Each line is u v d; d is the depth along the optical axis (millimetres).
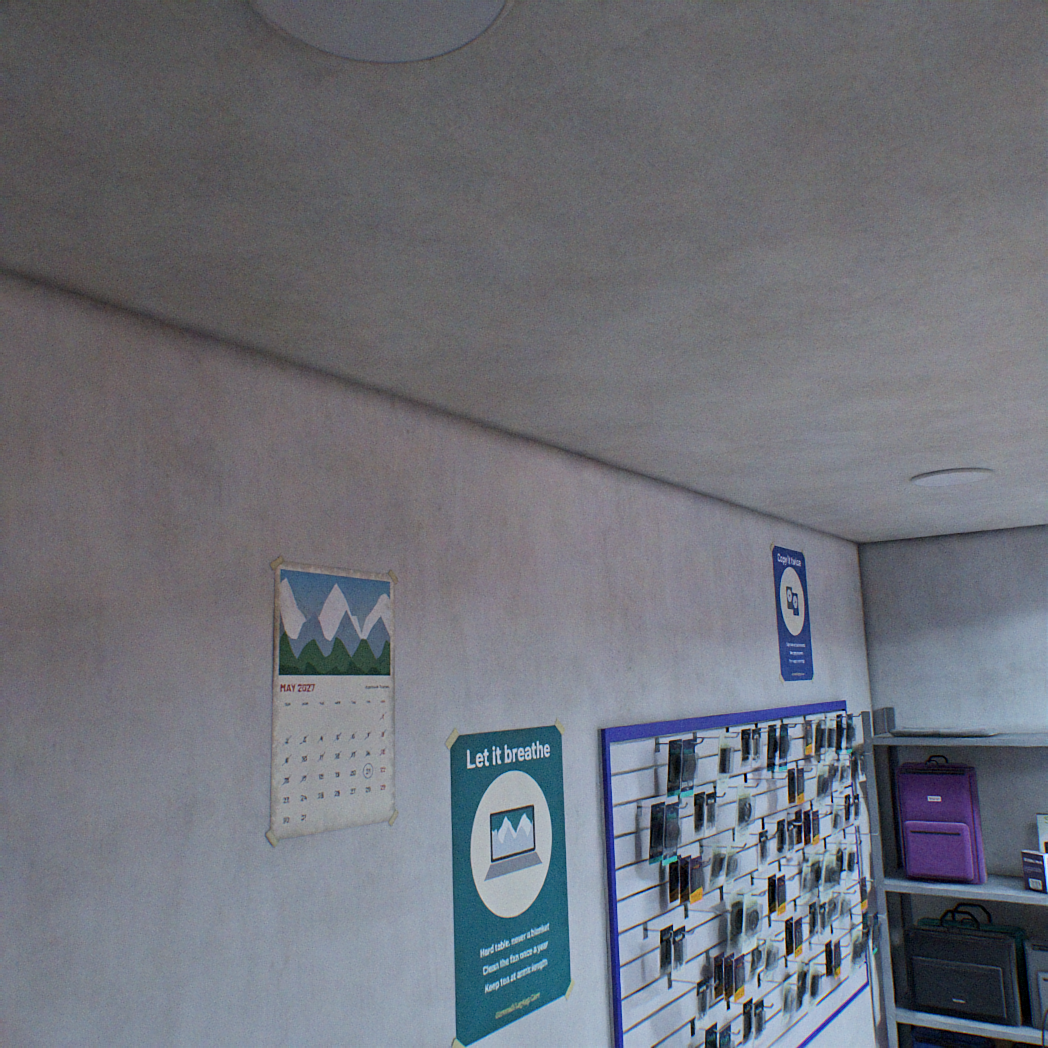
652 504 2883
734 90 982
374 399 1934
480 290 1463
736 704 3221
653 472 2819
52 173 1095
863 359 1852
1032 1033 3685
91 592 1395
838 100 1005
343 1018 1689
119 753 1402
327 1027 1658
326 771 1719
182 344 1572
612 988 2386
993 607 4236
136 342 1502
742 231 1297
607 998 2382
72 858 1328
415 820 1894
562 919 2261
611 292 1488
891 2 860
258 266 1354
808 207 1236
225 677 1568
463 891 1985
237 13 846
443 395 1993
